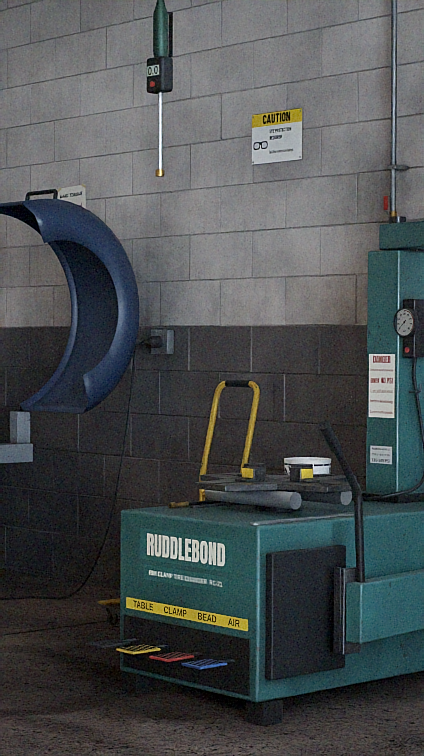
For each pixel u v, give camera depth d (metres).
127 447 7.619
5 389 8.341
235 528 5.008
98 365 6.885
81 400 7.084
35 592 7.601
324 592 5.083
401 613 5.105
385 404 5.759
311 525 5.085
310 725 4.975
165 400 7.415
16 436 7.271
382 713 5.142
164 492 7.426
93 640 6.381
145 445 7.522
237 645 4.999
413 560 5.403
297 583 5.004
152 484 7.488
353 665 5.223
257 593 4.944
